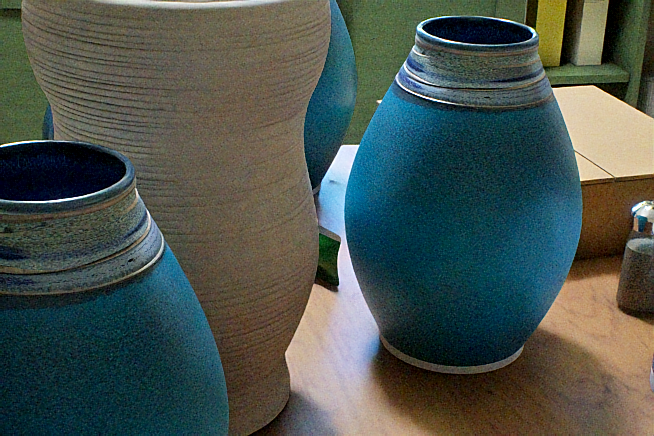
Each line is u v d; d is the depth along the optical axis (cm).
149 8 61.0
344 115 107.5
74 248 50.0
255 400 74.6
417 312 79.2
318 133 105.7
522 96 75.8
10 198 57.2
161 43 61.3
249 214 67.7
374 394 80.1
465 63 75.3
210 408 54.8
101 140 65.8
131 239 52.0
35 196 57.8
